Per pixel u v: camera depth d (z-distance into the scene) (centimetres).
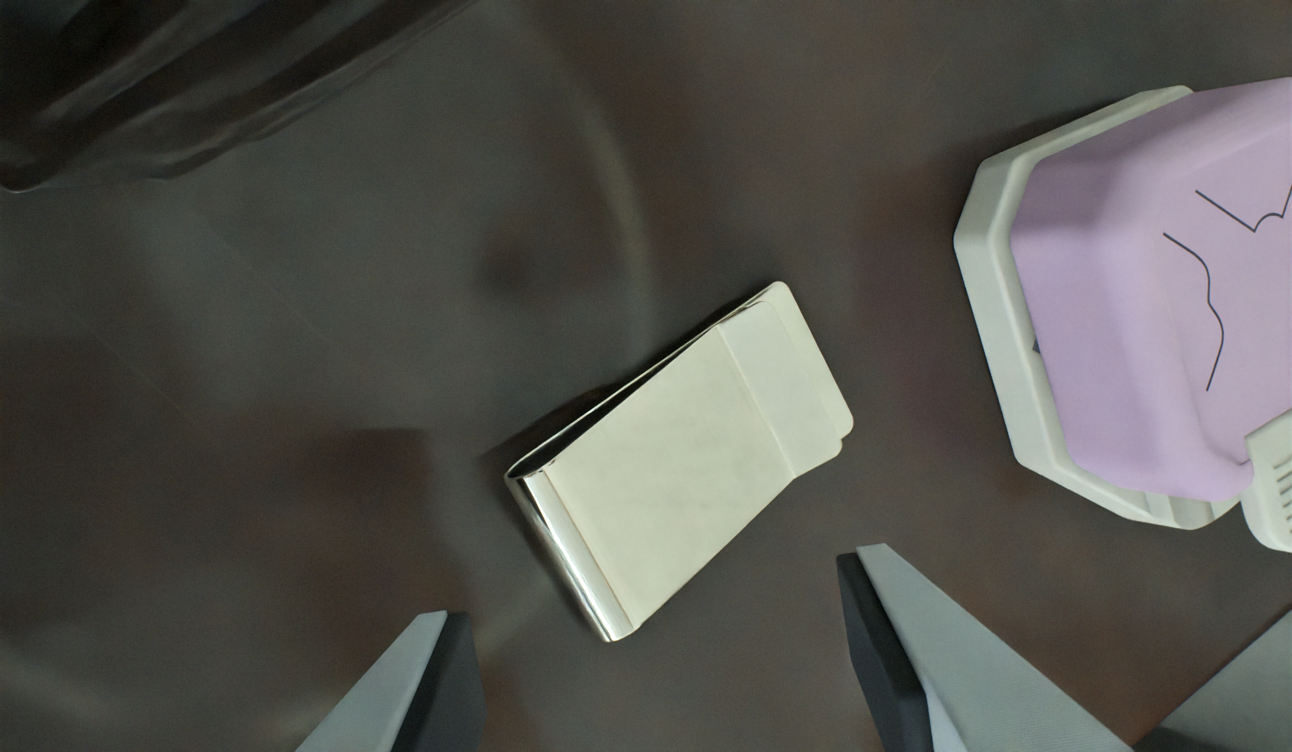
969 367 21.1
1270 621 24.3
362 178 16.8
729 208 19.1
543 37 17.8
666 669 18.9
